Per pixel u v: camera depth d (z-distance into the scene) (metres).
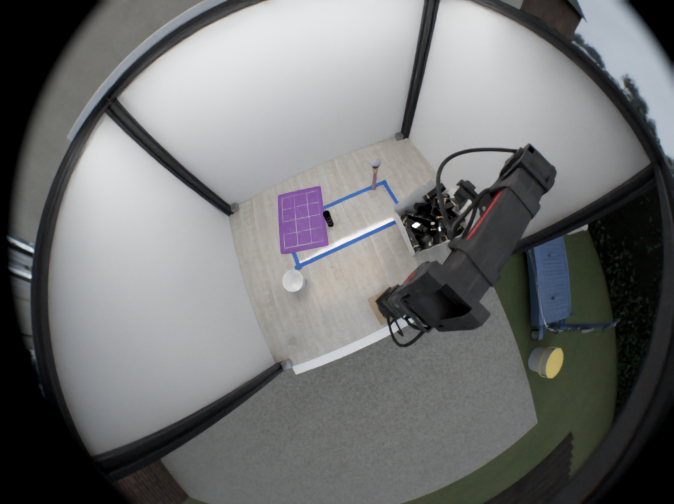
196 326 0.318
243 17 0.188
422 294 0.214
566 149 0.239
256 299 0.621
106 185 0.153
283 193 0.738
